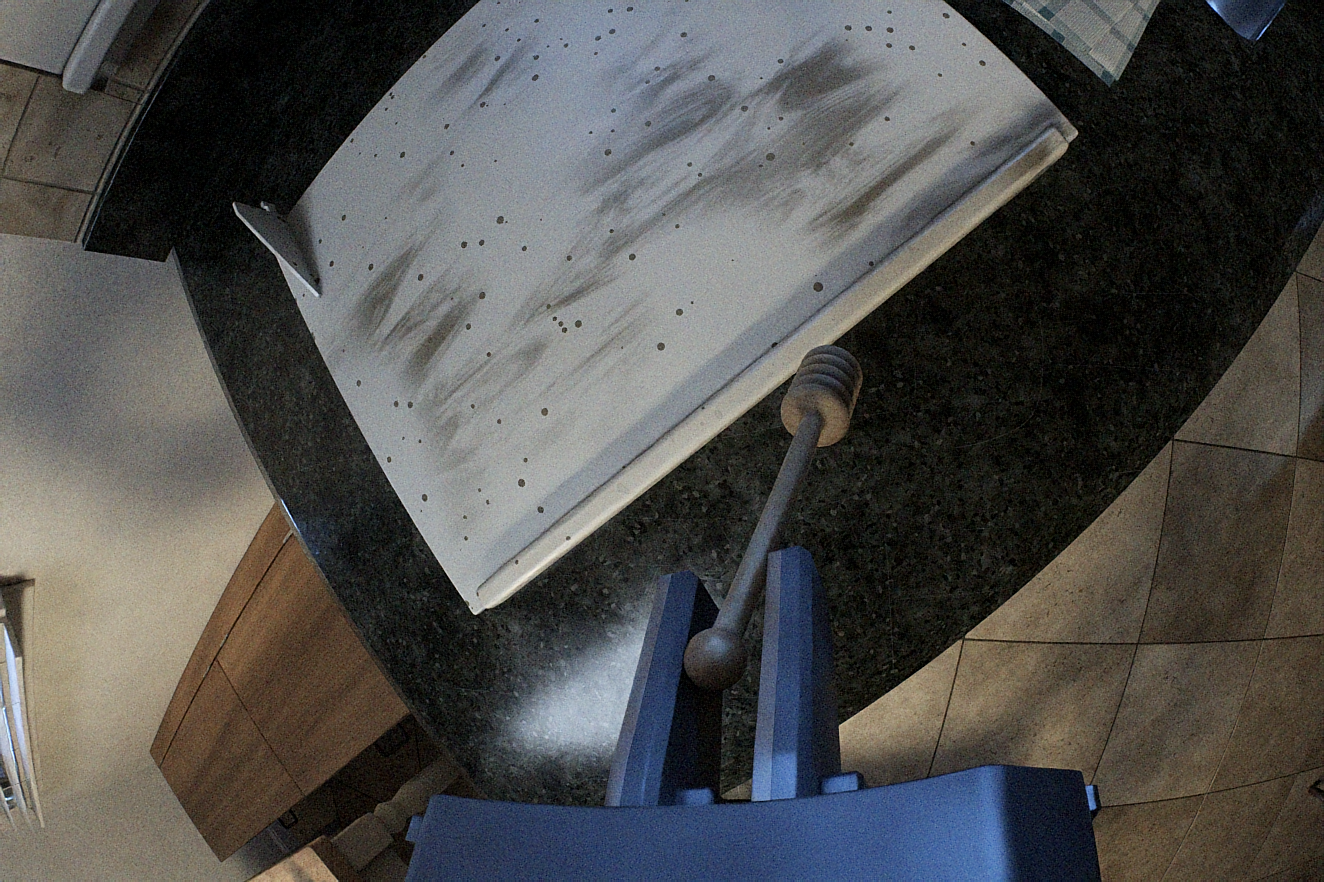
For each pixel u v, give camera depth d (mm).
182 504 739
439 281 310
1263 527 848
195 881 1277
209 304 388
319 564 362
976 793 55
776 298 261
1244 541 868
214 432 693
